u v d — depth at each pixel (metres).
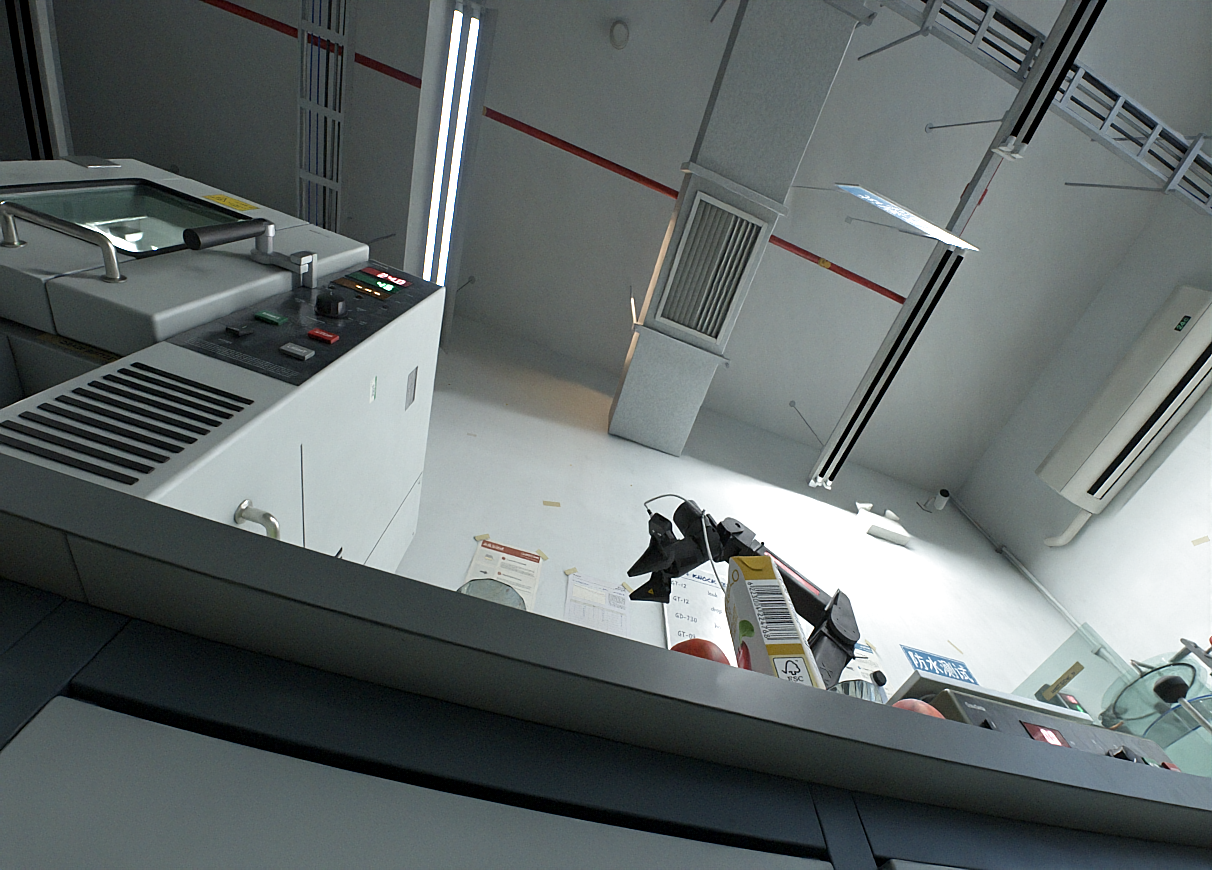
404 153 2.294
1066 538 2.414
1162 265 2.303
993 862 0.320
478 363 2.265
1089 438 2.293
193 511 0.356
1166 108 2.171
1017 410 2.935
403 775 0.247
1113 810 0.359
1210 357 1.899
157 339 0.451
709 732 0.296
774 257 2.526
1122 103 1.738
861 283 2.239
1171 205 2.315
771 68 1.534
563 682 0.272
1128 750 0.517
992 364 2.804
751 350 2.768
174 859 0.180
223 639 0.257
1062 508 2.526
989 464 3.039
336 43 1.678
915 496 3.049
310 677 0.262
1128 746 0.556
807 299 2.630
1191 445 2.027
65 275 0.442
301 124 1.808
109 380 0.381
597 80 2.160
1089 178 2.326
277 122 2.222
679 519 0.912
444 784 0.251
